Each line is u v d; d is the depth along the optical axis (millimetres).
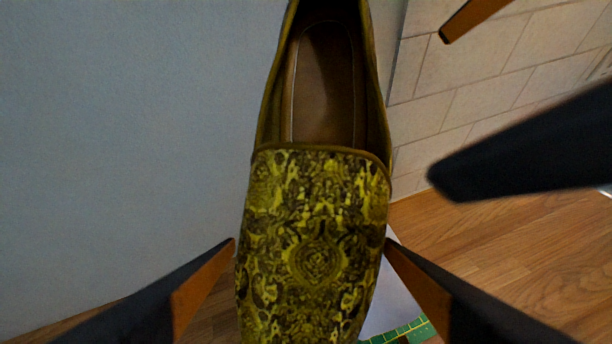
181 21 215
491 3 98
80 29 195
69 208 301
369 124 157
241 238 130
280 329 125
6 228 289
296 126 159
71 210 304
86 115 239
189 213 383
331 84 158
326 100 158
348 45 160
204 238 439
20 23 181
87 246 354
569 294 395
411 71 336
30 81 206
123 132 263
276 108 158
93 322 61
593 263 428
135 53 219
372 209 112
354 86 158
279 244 115
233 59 252
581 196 537
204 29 226
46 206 289
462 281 82
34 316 419
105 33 203
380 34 292
